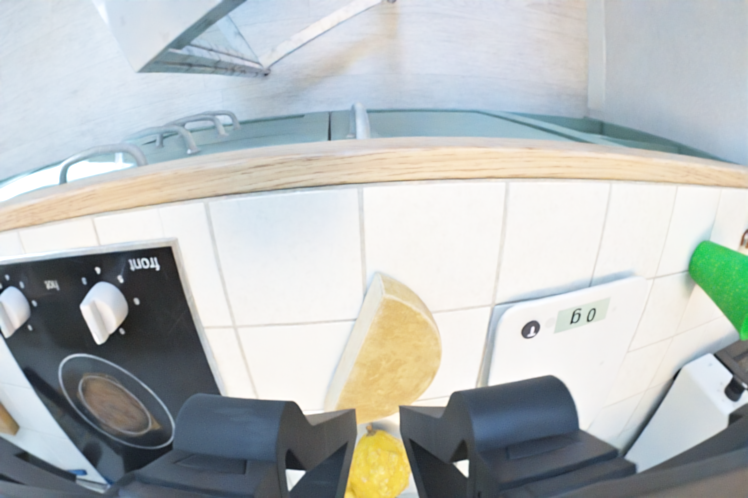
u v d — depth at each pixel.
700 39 0.512
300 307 0.260
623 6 0.747
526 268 0.264
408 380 0.263
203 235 0.229
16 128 0.875
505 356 0.278
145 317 0.246
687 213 0.261
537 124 0.627
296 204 0.227
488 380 0.314
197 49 0.392
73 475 0.291
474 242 0.250
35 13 0.705
